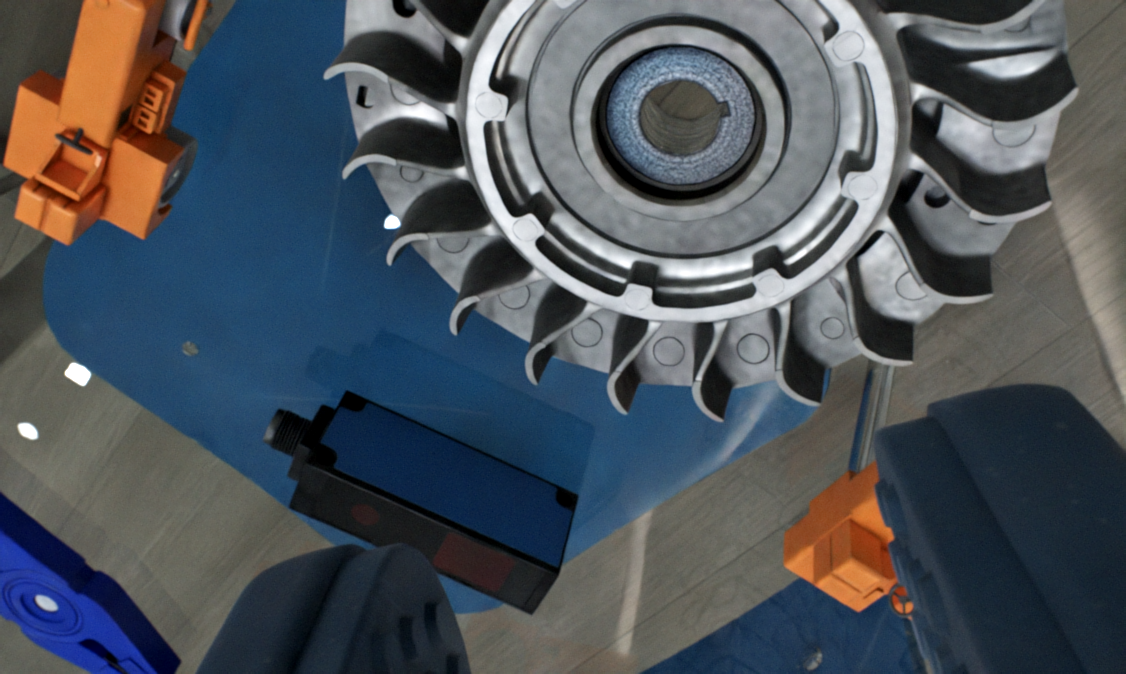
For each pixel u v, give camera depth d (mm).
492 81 220
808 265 228
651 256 244
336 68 225
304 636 60
